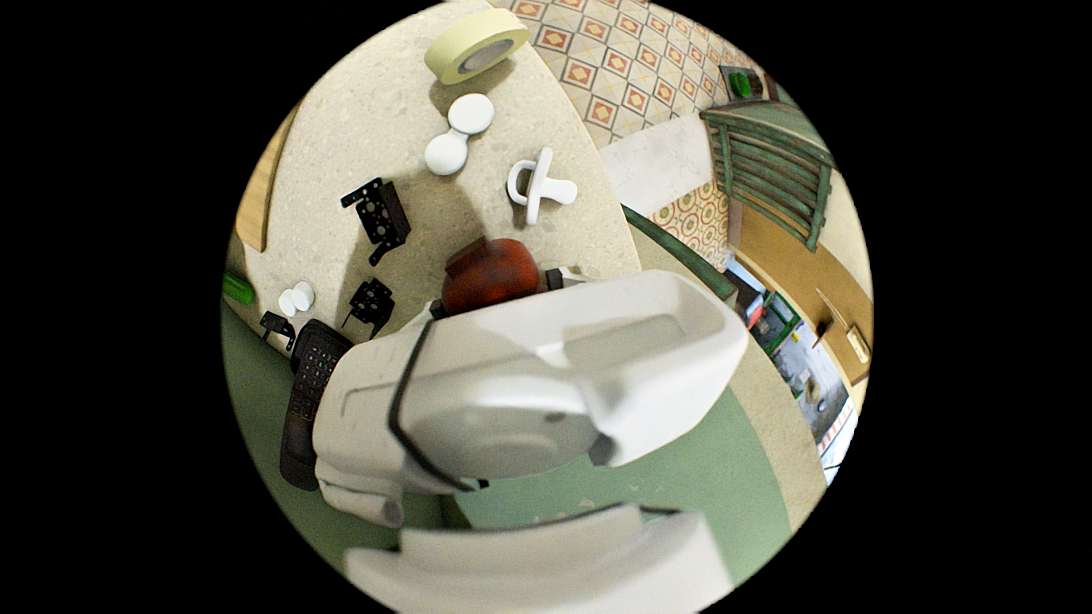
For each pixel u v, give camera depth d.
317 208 0.086
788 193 0.415
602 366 0.065
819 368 1.280
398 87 0.058
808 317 0.668
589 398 0.053
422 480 0.051
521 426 0.050
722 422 0.157
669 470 0.162
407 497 0.222
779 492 0.070
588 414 0.054
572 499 0.192
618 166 0.798
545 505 0.201
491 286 0.114
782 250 0.741
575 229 0.175
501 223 0.155
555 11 0.206
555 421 0.053
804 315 0.708
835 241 0.250
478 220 0.148
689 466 0.153
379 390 0.067
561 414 0.054
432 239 0.146
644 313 0.079
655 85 0.500
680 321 0.071
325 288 0.130
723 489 0.117
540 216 0.159
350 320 0.163
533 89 0.089
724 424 0.154
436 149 0.092
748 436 0.130
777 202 0.515
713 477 0.131
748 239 1.034
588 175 0.143
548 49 0.368
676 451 0.169
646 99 0.560
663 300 0.083
